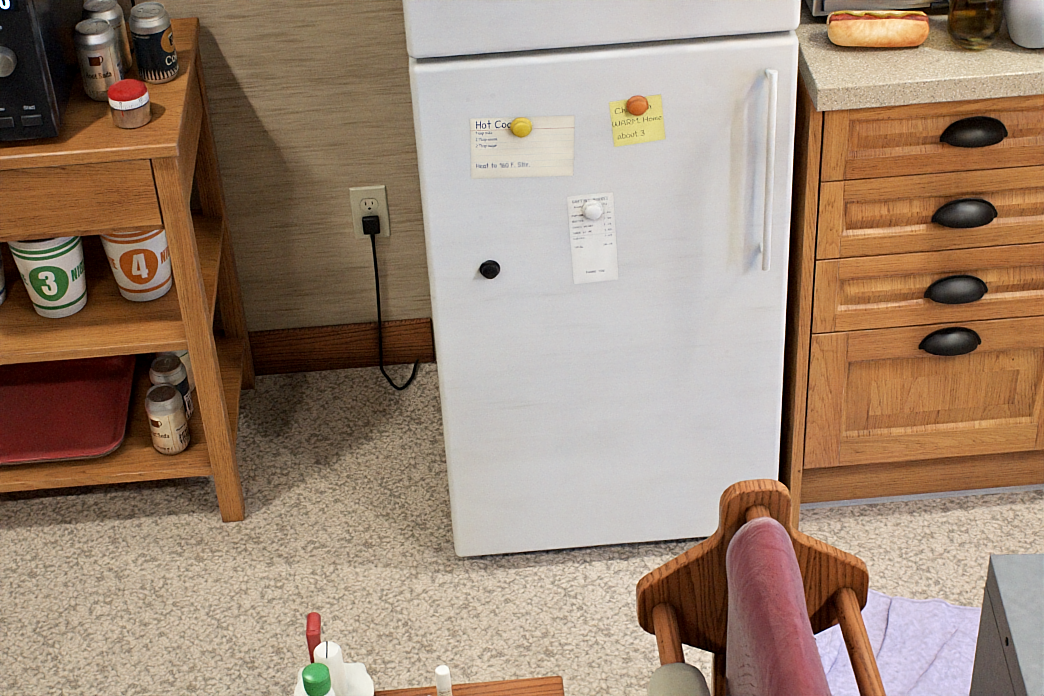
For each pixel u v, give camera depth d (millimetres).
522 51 2601
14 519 3345
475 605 3112
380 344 3624
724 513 2024
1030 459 3238
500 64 2588
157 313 3139
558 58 2590
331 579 3179
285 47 3248
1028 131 2762
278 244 3493
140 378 3457
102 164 2848
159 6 2948
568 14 2548
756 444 3041
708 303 2861
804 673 1797
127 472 3236
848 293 2919
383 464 3422
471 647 3033
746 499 2014
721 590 2095
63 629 3111
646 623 2118
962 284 2900
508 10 2538
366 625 3085
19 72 2759
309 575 3190
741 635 1954
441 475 3389
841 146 2749
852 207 2824
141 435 3318
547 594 3125
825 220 2826
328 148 3376
